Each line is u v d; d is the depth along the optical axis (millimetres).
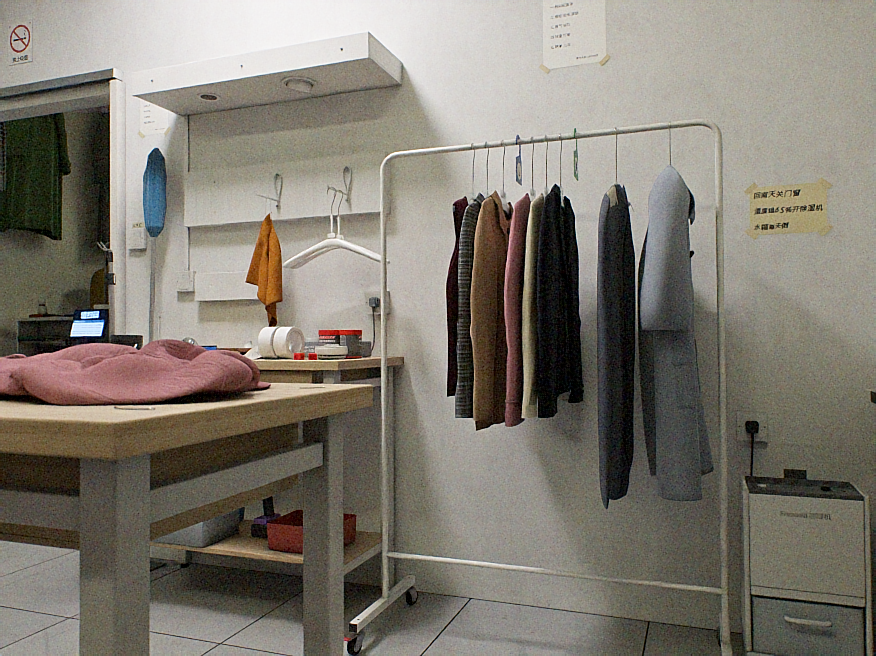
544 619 2280
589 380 2336
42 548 3113
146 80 2649
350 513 2640
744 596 1915
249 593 2535
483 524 2458
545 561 2380
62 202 5584
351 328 2649
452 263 1949
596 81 2341
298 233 2736
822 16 2110
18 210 4984
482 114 2479
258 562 2779
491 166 2465
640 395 2278
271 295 2578
